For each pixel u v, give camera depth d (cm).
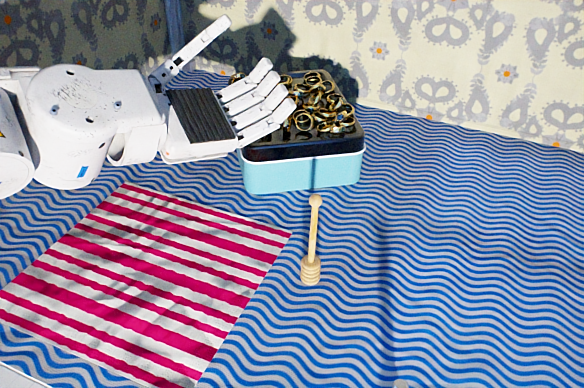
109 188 67.1
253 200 65.5
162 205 64.3
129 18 81.3
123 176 69.1
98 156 49.4
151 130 50.6
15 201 64.8
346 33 79.8
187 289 53.7
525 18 68.4
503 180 69.4
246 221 62.1
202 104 58.8
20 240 59.3
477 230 61.5
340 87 85.4
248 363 47.0
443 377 46.1
